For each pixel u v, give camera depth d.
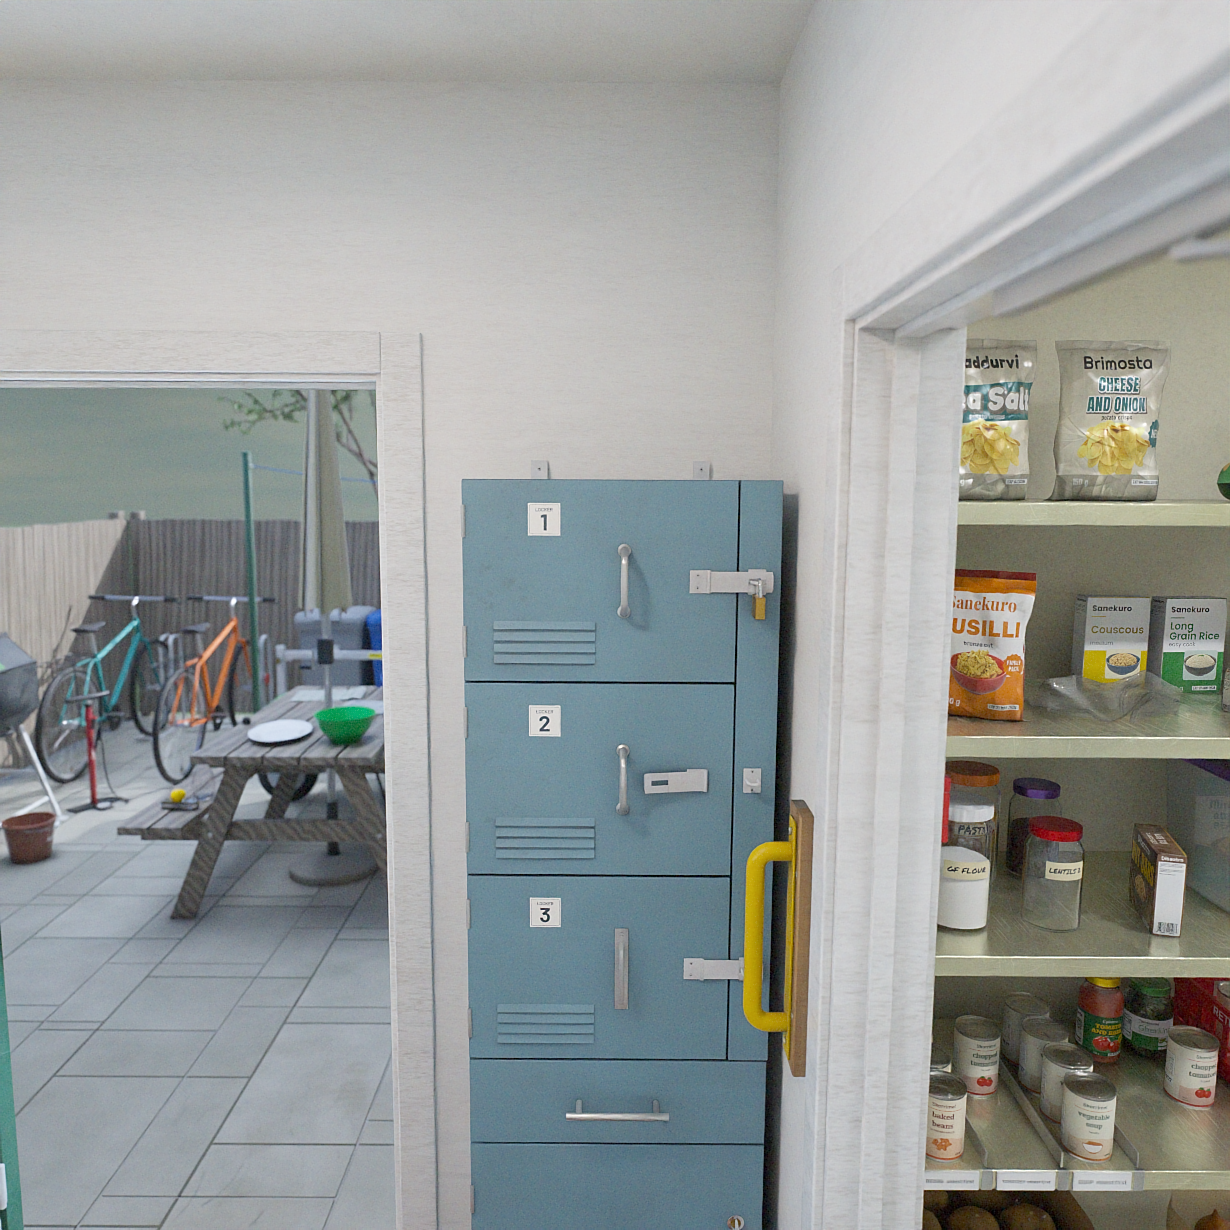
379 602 7.316
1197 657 1.723
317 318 1.786
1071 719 1.534
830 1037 1.296
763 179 1.754
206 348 1.777
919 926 1.270
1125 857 1.866
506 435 1.812
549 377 1.799
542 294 1.780
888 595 1.203
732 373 1.797
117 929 3.931
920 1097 1.300
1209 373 1.796
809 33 1.478
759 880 1.442
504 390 1.802
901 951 1.274
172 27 1.534
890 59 1.044
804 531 1.495
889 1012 1.272
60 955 3.714
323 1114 2.791
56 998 3.406
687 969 1.607
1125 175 0.587
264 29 1.539
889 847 1.244
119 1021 3.263
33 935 3.875
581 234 1.767
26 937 3.858
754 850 1.449
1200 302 1.780
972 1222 1.737
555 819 1.576
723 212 1.762
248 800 5.525
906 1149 1.309
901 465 1.183
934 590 1.214
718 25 1.517
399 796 1.883
